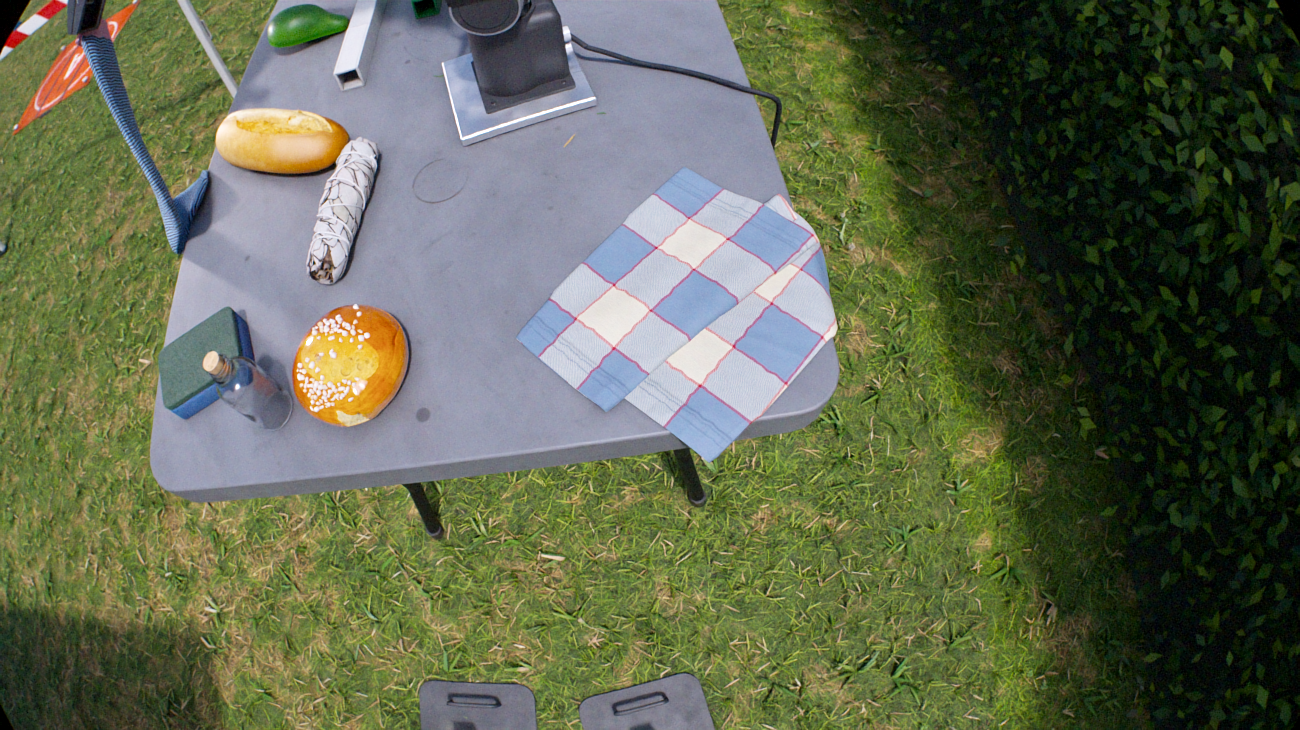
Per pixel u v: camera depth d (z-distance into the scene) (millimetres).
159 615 1079
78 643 1025
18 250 1533
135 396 1286
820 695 1048
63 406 1277
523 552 1159
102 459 1219
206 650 1045
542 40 537
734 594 1118
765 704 1046
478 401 480
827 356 490
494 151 574
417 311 510
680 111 589
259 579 1126
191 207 557
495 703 1045
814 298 506
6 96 2091
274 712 1018
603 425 472
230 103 1687
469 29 487
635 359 479
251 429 472
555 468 1220
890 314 1317
